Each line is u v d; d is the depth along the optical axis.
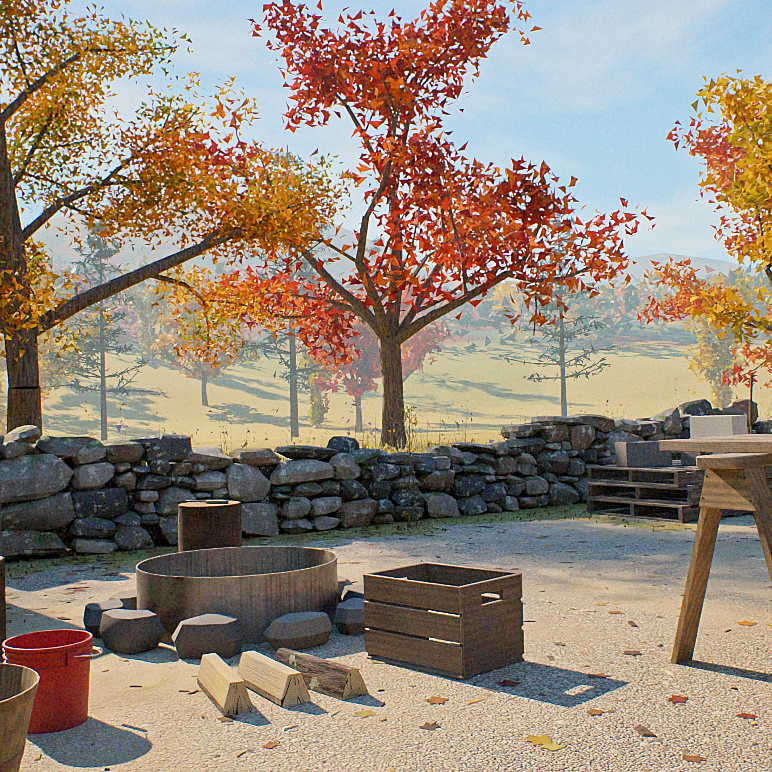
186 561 4.382
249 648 3.597
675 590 4.465
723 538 6.117
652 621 3.843
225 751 2.493
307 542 6.533
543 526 7.026
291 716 2.769
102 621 3.652
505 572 3.360
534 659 3.305
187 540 5.095
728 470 3.018
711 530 3.145
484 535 6.625
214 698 2.889
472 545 6.155
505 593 3.252
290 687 2.875
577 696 2.879
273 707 2.860
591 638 3.594
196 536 5.077
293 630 3.524
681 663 3.207
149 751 2.508
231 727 2.685
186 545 5.102
